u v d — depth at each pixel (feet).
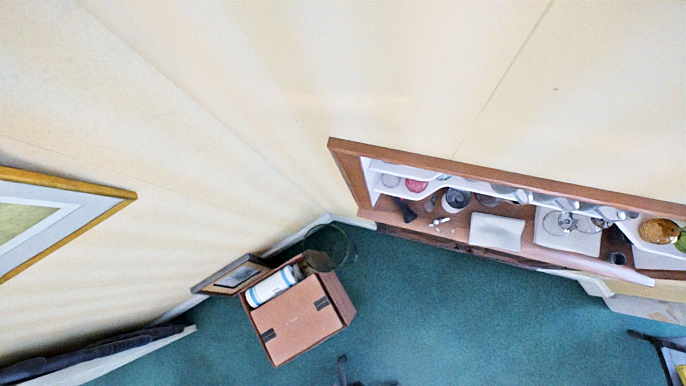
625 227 3.062
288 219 5.516
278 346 5.394
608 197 1.692
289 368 6.812
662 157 1.252
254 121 2.100
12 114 1.504
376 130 1.720
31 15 1.221
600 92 0.977
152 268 4.144
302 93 1.512
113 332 5.946
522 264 6.022
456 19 0.843
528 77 0.991
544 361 6.086
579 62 0.881
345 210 5.529
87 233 2.668
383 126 1.644
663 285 4.428
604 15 0.729
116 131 1.895
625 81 0.909
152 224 3.117
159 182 2.570
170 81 1.787
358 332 6.718
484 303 6.429
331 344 6.762
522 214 4.052
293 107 1.705
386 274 6.838
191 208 3.257
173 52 1.441
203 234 4.049
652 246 2.999
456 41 0.920
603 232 3.870
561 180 1.729
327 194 4.313
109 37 1.423
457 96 1.196
